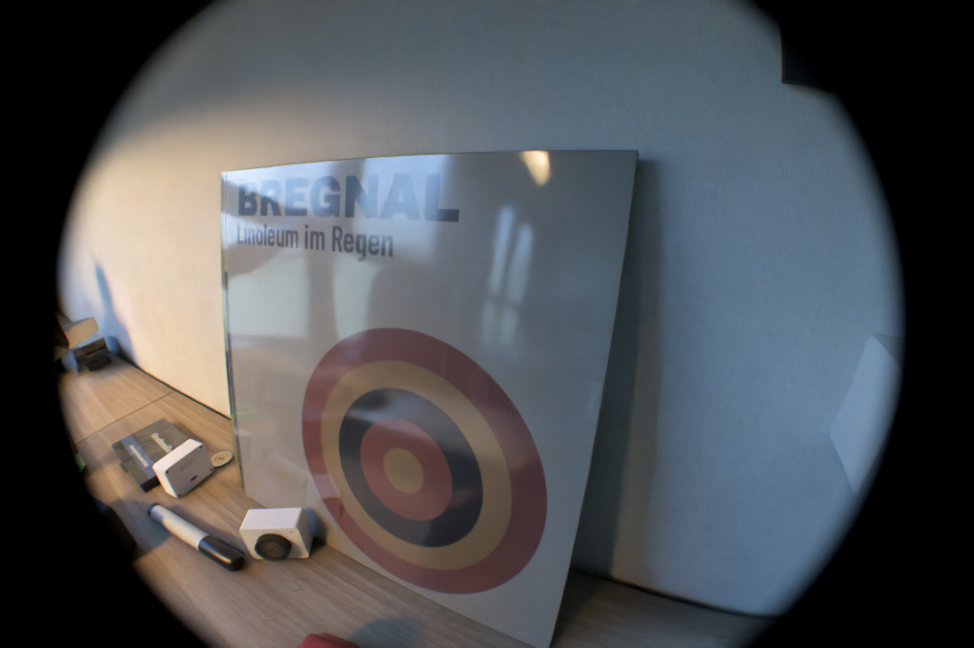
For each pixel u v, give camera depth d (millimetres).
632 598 257
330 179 241
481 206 199
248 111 270
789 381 177
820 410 174
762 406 188
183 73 290
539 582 218
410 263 223
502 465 217
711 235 171
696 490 222
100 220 488
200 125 302
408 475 249
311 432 286
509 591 229
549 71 175
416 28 194
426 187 211
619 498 250
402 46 201
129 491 336
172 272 416
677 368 202
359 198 233
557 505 205
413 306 227
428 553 253
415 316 228
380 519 268
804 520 196
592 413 190
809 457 184
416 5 189
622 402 224
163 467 326
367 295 241
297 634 231
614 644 226
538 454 206
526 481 211
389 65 209
